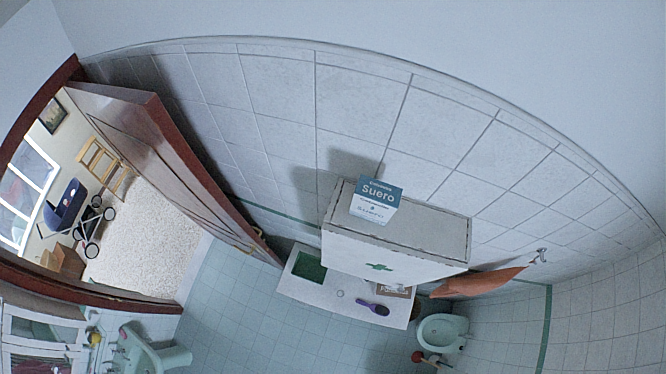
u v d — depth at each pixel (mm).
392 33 252
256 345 1655
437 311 1861
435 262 479
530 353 699
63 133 1403
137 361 882
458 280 921
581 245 424
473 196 461
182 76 426
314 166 583
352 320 1833
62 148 1436
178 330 1612
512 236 540
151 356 867
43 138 1087
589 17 87
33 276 311
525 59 194
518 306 1017
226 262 2047
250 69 368
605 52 100
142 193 2367
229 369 1491
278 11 266
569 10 103
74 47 383
